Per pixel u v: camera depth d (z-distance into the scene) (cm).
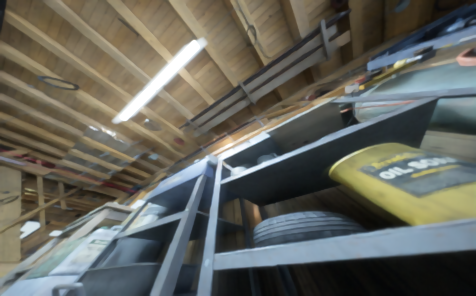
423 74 48.7
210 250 29.2
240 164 83.1
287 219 31.9
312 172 54.4
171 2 175.5
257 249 24.0
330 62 250.1
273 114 250.0
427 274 34.0
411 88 49.4
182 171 97.1
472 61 35.1
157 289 24.7
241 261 23.8
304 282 45.1
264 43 225.6
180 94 282.8
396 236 16.1
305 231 27.7
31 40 211.5
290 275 46.3
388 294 34.6
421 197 20.1
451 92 28.9
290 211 70.0
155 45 207.1
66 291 43.5
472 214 16.1
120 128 339.3
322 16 204.3
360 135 40.4
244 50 231.5
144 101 269.4
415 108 34.2
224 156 80.2
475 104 36.6
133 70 230.5
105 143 251.3
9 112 297.0
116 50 214.5
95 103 270.3
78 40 213.9
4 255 249.6
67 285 29.7
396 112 33.4
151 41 203.4
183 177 80.9
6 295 57.9
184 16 185.4
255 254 23.5
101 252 54.9
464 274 31.4
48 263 68.7
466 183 17.7
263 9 196.6
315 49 196.1
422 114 35.6
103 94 276.5
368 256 16.0
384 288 35.6
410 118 36.4
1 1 168.8
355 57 229.2
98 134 235.4
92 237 63.3
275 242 29.8
